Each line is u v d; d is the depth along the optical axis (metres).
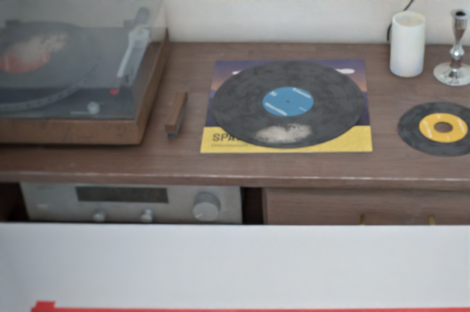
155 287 1.342
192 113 1.726
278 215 1.642
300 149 1.631
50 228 1.445
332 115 1.713
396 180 1.571
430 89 1.794
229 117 1.707
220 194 1.688
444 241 1.425
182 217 1.725
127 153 1.625
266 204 1.653
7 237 1.427
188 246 1.414
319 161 1.607
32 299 1.318
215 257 1.395
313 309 1.309
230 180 1.579
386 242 1.423
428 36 1.940
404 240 1.427
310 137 1.657
